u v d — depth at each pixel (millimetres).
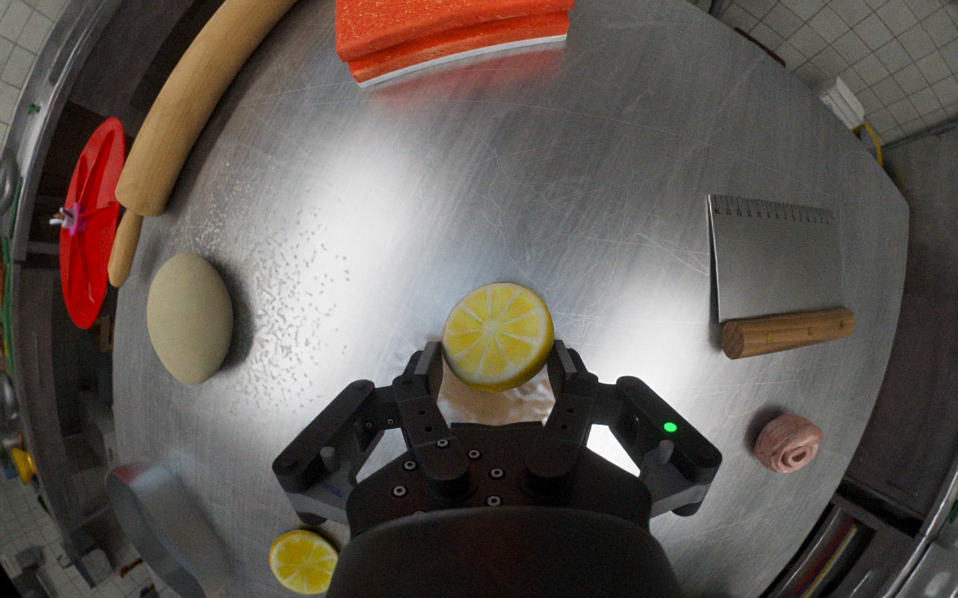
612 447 191
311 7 195
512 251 193
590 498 72
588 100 198
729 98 202
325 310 188
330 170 191
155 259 183
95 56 269
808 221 197
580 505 70
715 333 196
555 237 194
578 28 200
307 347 187
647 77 200
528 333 154
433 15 151
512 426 104
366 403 112
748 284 191
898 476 469
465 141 195
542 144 196
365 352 188
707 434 193
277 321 187
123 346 178
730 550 190
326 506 69
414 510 67
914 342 633
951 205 510
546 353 151
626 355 193
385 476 77
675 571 189
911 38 397
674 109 200
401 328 190
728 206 196
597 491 74
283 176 190
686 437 90
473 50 191
